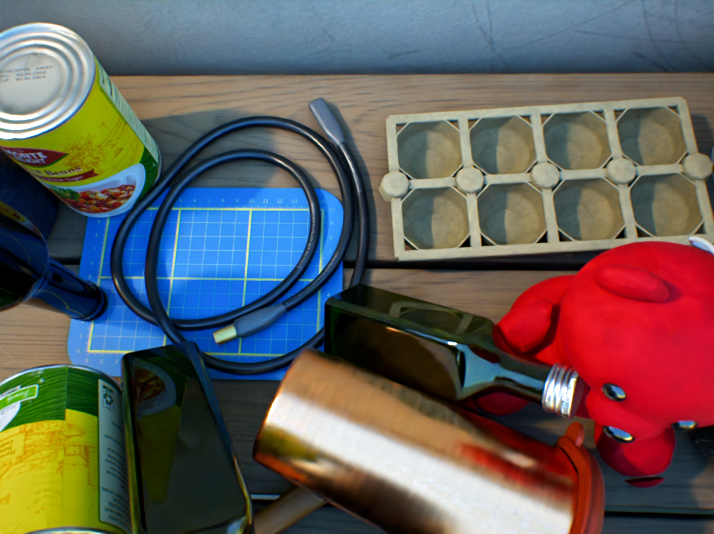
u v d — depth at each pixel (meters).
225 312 0.374
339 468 0.266
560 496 0.261
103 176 0.353
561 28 0.391
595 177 0.363
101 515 0.258
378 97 0.415
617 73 0.412
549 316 0.290
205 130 0.415
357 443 0.266
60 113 0.306
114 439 0.299
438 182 0.366
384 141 0.405
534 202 0.372
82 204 0.375
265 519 0.311
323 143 0.398
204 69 0.447
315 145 0.402
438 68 0.438
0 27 0.406
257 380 0.364
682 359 0.209
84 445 0.280
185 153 0.401
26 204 0.365
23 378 0.304
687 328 0.209
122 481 0.286
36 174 0.341
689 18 0.379
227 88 0.423
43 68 0.316
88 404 0.301
